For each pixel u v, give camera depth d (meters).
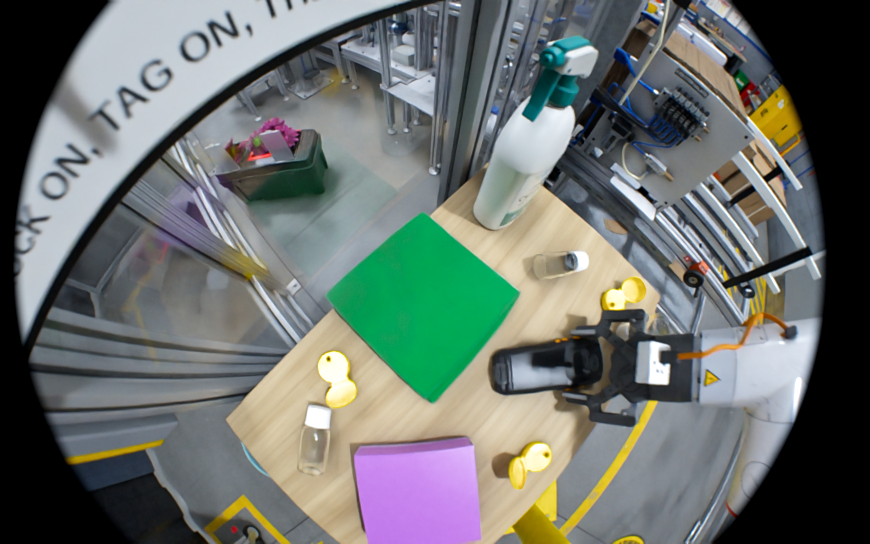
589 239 0.388
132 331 0.182
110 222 1.006
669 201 0.656
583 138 0.832
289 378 0.312
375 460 0.251
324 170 1.454
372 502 0.231
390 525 0.220
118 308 1.137
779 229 1.279
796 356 0.073
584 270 0.369
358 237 1.323
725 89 0.382
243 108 1.733
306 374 0.315
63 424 0.069
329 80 1.775
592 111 0.744
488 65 0.239
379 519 0.223
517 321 0.343
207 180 1.235
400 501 0.233
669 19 0.307
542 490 0.260
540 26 0.503
